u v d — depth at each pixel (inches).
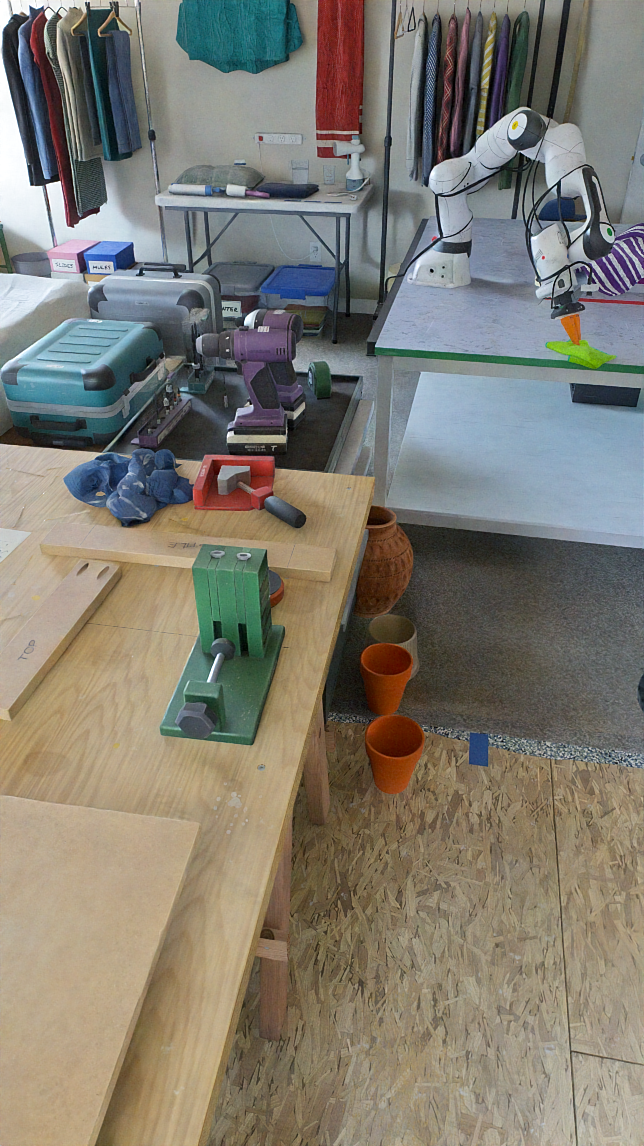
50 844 29.03
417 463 108.81
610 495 101.69
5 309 109.42
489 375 86.87
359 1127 52.08
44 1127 21.69
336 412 68.42
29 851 28.79
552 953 61.70
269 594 38.77
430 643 91.86
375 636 88.06
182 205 161.07
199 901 28.78
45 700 37.14
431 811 72.62
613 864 68.13
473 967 60.79
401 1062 55.30
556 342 86.19
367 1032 56.92
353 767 76.82
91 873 28.06
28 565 46.16
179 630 41.34
